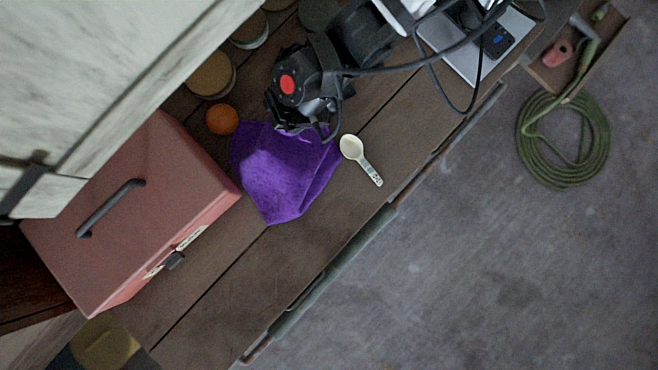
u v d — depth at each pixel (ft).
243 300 2.494
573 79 3.919
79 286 2.057
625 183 5.462
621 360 5.215
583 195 5.445
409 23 1.439
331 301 5.309
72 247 2.077
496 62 2.613
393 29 1.451
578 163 5.448
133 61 1.135
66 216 2.093
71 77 0.974
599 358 5.221
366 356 5.239
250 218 2.545
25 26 0.751
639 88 5.601
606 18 3.988
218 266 2.516
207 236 2.534
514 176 5.471
